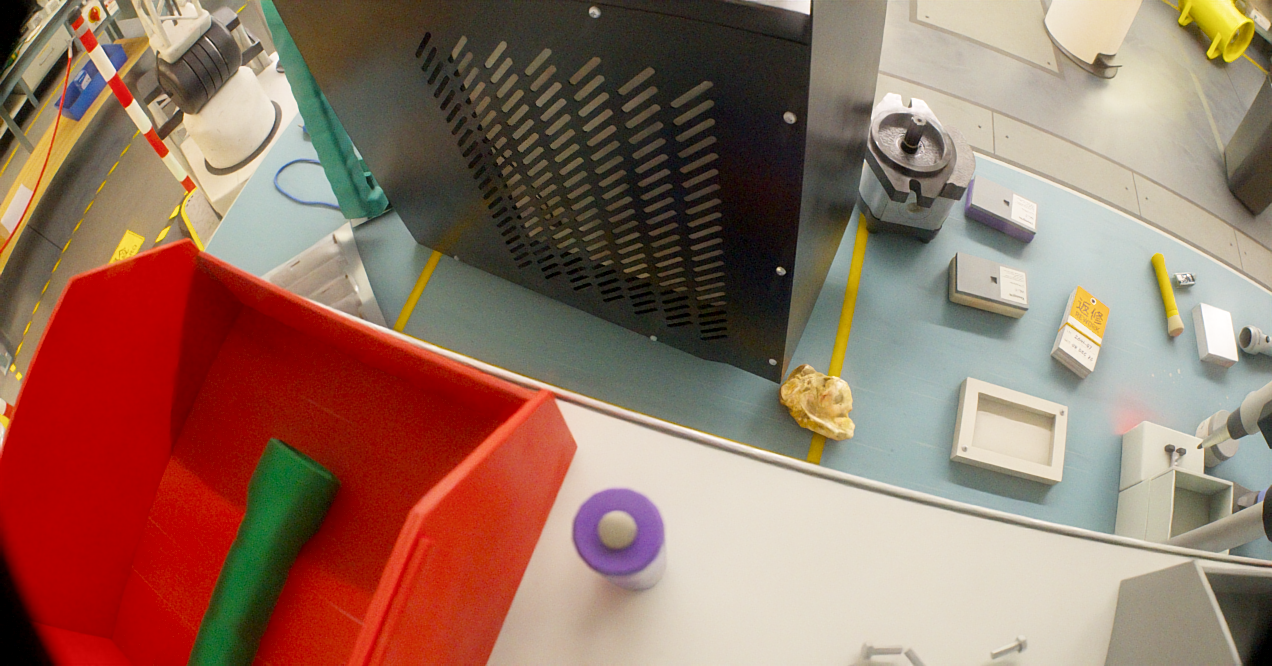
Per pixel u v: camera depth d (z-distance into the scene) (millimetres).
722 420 556
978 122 1761
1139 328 580
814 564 173
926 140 567
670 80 289
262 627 149
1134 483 472
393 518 177
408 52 361
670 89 294
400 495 181
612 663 161
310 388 197
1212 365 552
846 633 163
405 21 334
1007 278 586
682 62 275
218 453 186
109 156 1911
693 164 362
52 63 2313
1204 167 1724
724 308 452
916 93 1813
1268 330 567
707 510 182
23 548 106
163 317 172
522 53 318
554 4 277
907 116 574
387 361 182
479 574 135
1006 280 585
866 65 386
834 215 465
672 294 472
